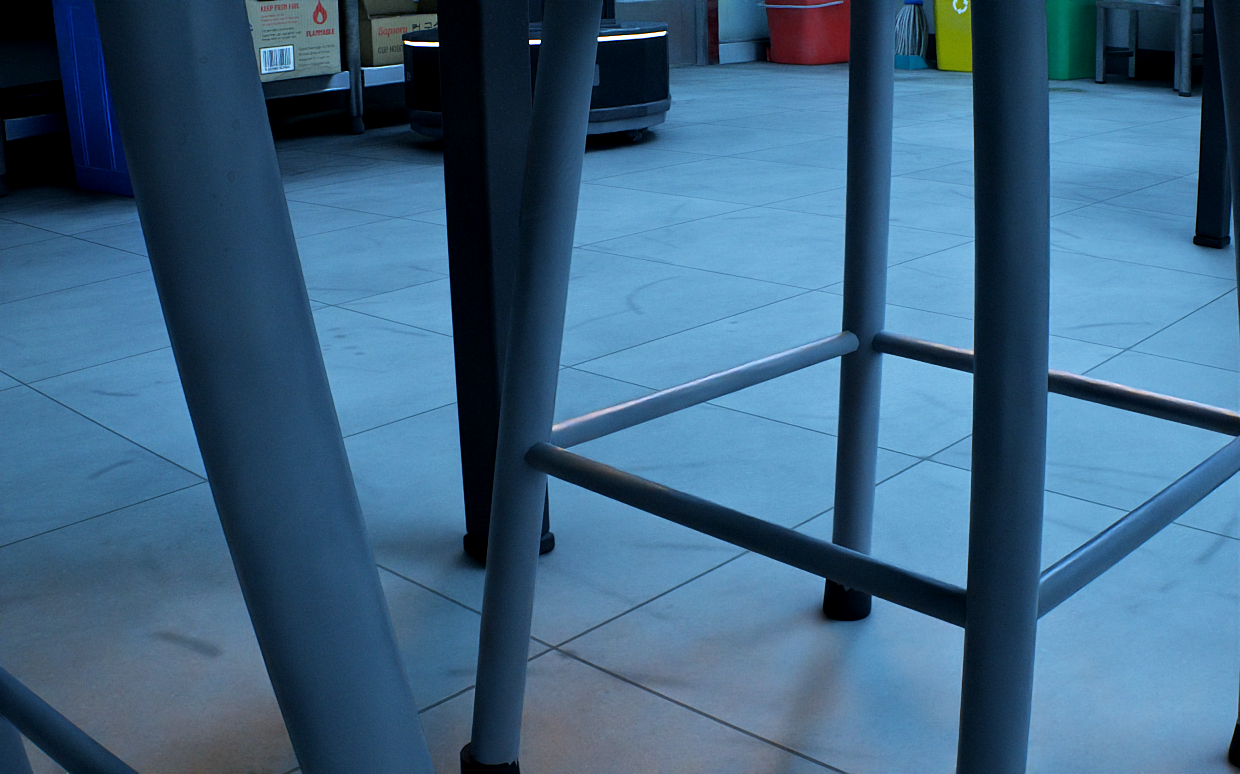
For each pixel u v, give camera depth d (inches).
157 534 37.12
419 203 88.49
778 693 28.60
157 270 7.83
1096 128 124.15
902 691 28.44
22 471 41.97
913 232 75.86
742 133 119.43
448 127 32.53
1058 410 45.86
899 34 199.24
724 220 80.00
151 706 28.00
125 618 32.04
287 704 8.65
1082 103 146.81
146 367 53.40
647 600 33.08
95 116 97.95
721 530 19.55
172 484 40.87
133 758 25.94
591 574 34.57
